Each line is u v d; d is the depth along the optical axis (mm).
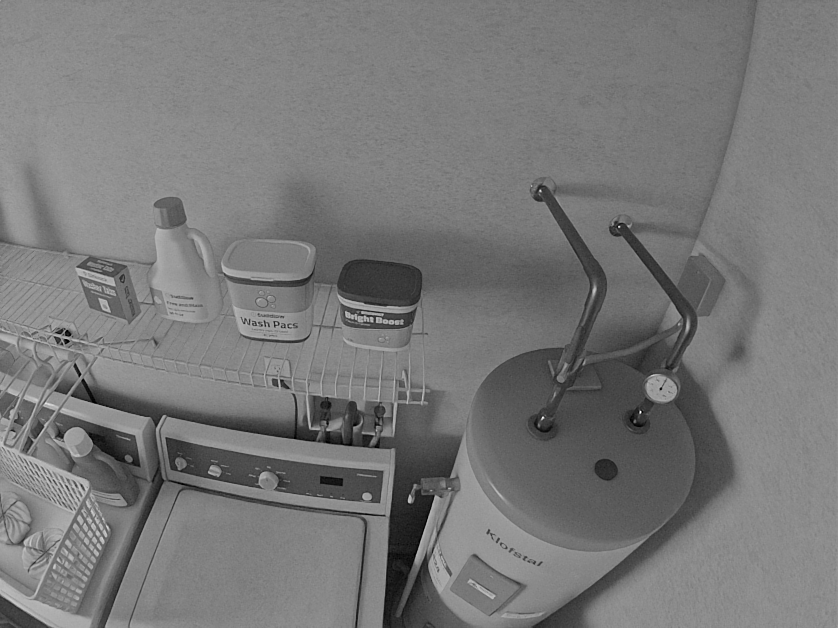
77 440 886
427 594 984
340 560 926
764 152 653
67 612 633
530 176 844
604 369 835
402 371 1098
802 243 542
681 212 849
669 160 801
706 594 510
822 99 487
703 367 786
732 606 414
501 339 1036
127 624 667
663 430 676
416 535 1584
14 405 1093
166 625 689
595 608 902
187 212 940
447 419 1189
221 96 816
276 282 728
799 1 504
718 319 763
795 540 356
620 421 706
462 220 899
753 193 686
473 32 732
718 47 685
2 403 1098
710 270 787
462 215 893
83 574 722
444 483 751
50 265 1058
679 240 880
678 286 874
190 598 774
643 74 731
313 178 881
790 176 580
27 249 1042
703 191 822
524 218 886
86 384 1251
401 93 792
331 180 880
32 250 1041
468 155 835
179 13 746
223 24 753
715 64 701
